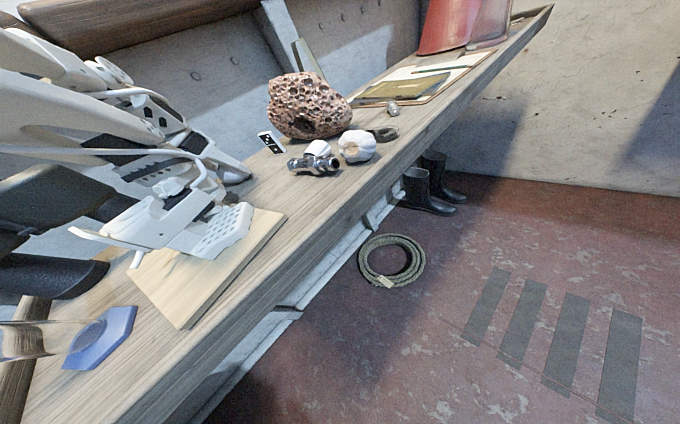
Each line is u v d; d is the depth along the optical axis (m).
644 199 0.817
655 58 0.537
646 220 0.762
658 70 0.551
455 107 0.283
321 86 0.259
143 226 0.147
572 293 0.675
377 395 0.641
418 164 1.298
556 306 0.664
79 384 0.144
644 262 0.676
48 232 0.284
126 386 0.132
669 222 0.735
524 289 0.723
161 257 0.211
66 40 0.197
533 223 0.885
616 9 0.504
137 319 0.172
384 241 1.002
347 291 0.920
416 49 0.727
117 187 0.315
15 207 0.163
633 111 0.644
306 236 0.161
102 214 0.204
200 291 0.159
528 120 0.818
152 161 0.163
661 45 0.515
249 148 0.441
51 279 0.204
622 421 0.479
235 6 0.285
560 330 0.620
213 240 0.180
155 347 0.147
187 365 0.127
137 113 0.183
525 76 0.703
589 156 0.819
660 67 0.545
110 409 0.109
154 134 0.153
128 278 0.219
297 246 0.157
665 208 0.772
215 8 0.264
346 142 0.217
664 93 0.580
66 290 0.213
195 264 0.185
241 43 0.347
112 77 0.159
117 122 0.127
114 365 0.146
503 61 0.364
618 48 0.553
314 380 0.718
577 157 0.845
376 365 0.696
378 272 0.940
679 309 0.578
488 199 1.046
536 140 0.869
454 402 0.581
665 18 0.481
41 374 0.161
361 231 1.124
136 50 0.268
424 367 0.655
